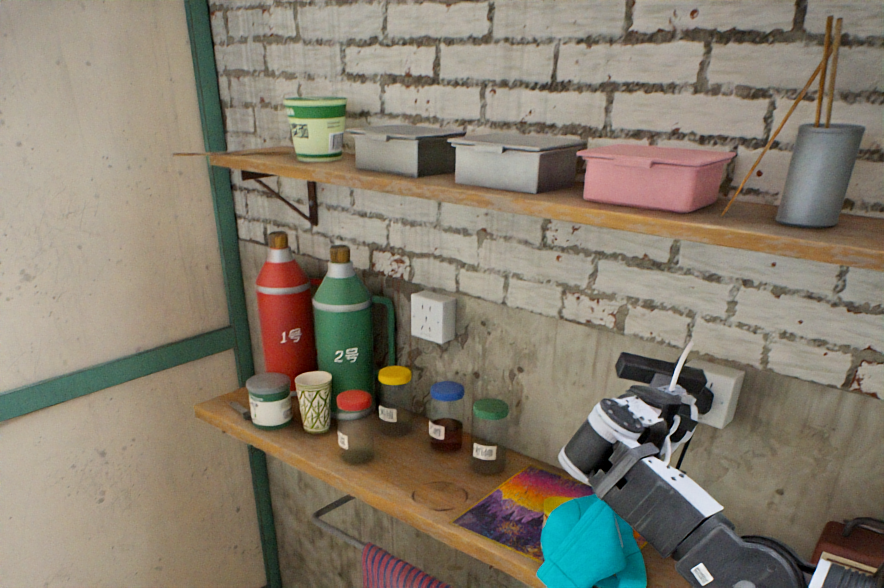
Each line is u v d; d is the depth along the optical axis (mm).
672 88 1083
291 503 2302
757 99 1015
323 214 1687
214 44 1702
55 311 1675
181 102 1710
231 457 2210
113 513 1981
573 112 1197
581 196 1110
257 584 2497
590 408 1404
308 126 1401
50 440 1778
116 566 2051
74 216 1629
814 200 899
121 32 1562
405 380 1568
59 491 1843
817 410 1125
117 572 2061
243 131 1757
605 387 1363
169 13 1619
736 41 1004
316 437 1633
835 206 903
